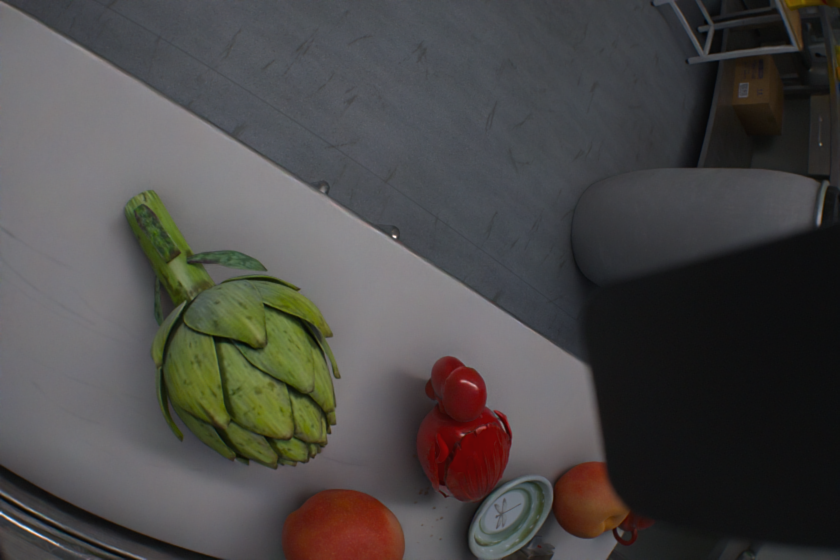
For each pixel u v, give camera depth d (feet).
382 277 0.924
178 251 0.627
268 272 0.814
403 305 0.956
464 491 0.878
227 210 0.761
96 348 0.672
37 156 0.567
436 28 3.950
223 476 0.817
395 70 3.835
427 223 4.219
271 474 0.867
